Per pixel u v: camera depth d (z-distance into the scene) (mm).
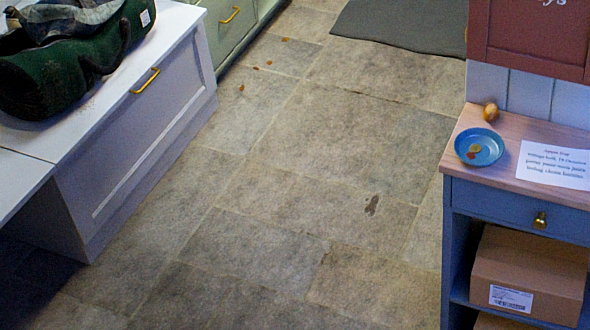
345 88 2973
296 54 3129
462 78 3041
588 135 1574
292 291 2242
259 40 3195
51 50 2051
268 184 2570
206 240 2376
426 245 2392
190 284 2247
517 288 1691
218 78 2988
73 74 2083
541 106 1590
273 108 2869
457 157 1514
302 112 2857
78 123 2113
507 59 1421
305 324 2157
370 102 2913
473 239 1925
